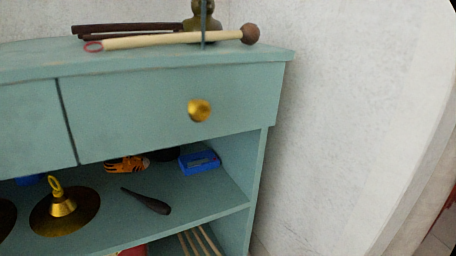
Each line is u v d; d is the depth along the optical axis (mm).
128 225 456
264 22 555
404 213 403
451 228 896
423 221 496
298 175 541
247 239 605
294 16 464
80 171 602
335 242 463
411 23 272
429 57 259
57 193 446
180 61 291
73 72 241
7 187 518
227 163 617
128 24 484
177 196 539
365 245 392
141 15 594
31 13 476
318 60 432
